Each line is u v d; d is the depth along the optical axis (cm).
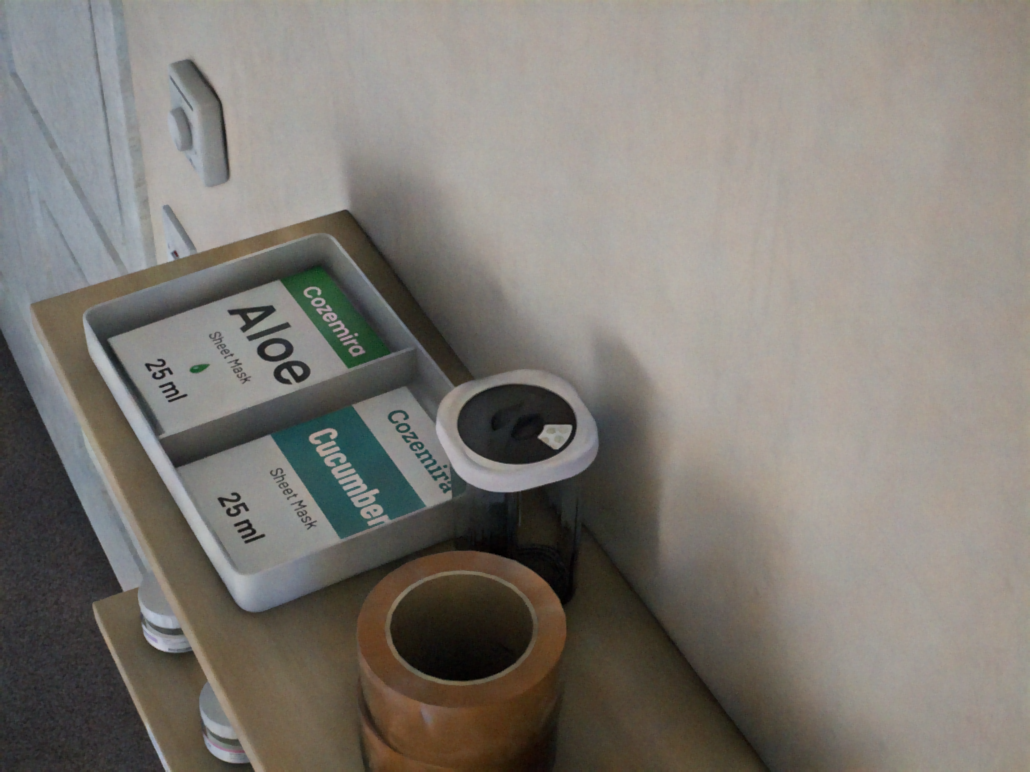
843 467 82.4
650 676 103.5
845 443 81.6
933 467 75.6
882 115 71.2
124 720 297.7
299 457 114.6
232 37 149.8
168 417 116.7
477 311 118.0
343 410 117.8
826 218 77.3
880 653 84.3
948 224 69.5
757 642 95.8
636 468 103.1
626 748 99.8
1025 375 68.0
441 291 122.9
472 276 116.9
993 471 71.8
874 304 76.0
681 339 93.1
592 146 95.5
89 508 324.5
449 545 110.8
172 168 183.5
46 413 340.2
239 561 108.2
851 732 89.3
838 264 77.5
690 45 83.0
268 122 147.7
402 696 90.1
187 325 123.4
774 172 79.9
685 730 100.7
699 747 99.8
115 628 145.4
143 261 203.5
